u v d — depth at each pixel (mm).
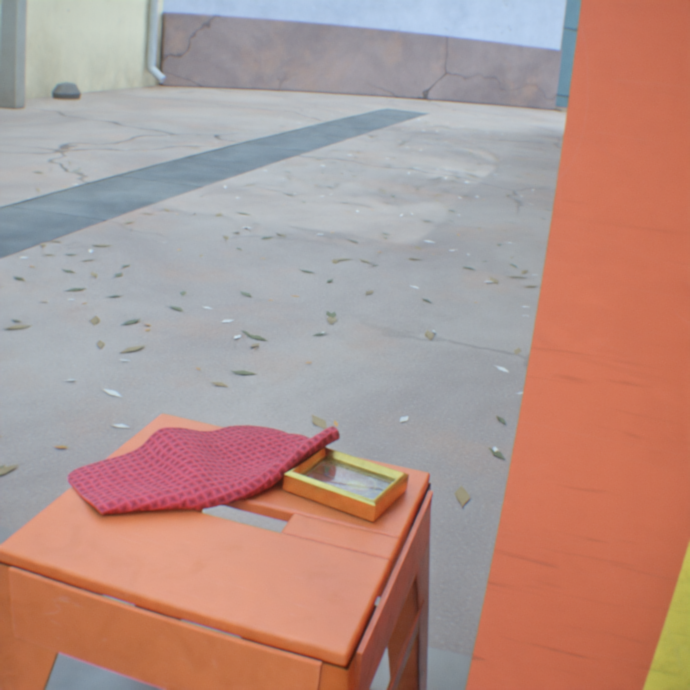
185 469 720
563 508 380
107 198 3220
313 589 607
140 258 2467
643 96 320
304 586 610
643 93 320
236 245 2694
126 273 2316
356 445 1481
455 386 1767
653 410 355
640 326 347
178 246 2626
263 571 623
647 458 362
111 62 7750
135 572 605
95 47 7445
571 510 379
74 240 2600
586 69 324
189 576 608
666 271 337
